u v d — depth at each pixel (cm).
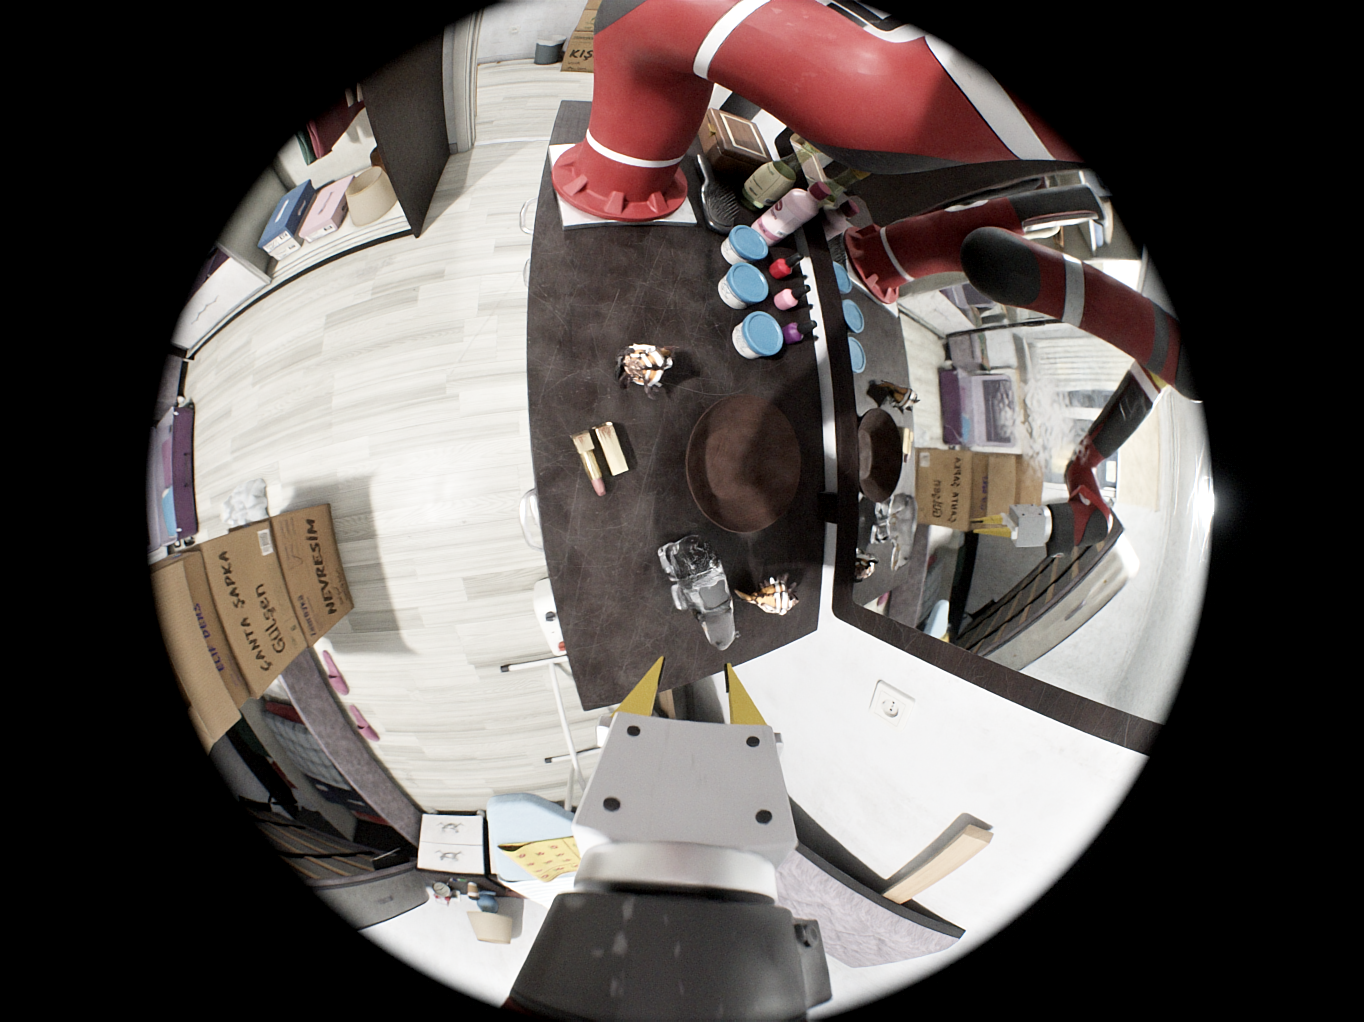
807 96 7.3
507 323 93.7
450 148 55.1
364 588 81.4
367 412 76.3
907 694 37.7
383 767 79.9
